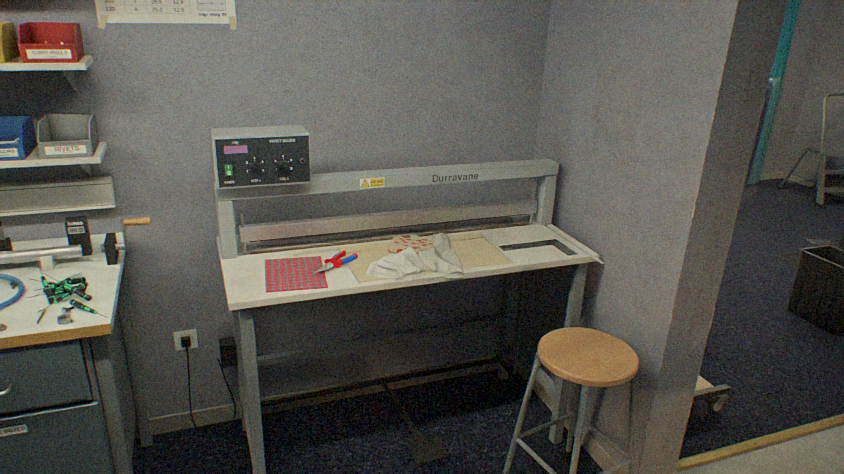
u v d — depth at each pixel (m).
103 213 2.177
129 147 2.129
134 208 2.208
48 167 2.063
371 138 2.425
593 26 2.246
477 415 2.743
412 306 2.782
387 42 2.311
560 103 2.493
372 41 2.290
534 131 2.674
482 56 2.464
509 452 2.305
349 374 2.795
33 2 1.886
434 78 2.427
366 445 2.538
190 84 2.124
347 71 2.297
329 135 2.362
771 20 1.725
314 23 2.195
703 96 1.804
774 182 6.453
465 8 2.369
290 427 2.624
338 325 2.681
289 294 1.891
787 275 4.270
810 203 5.823
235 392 2.623
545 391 2.822
